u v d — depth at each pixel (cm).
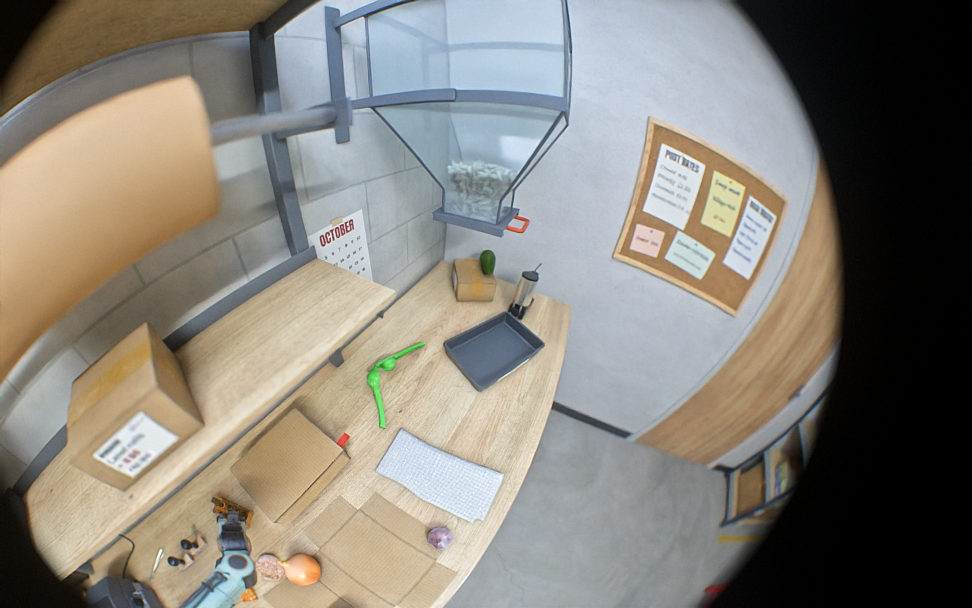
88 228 7.4
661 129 39.8
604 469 94.2
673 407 72.7
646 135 45.2
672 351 68.7
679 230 50.9
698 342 56.7
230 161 36.1
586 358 105.7
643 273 69.3
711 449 51.0
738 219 28.4
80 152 5.2
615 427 107.6
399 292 106.6
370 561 32.0
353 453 55.1
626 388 94.1
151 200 11.1
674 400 72.5
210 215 17.9
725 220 33.6
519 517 86.8
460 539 35.5
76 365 18.0
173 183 12.0
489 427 58.6
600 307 89.6
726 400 44.3
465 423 60.5
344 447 56.4
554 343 79.6
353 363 79.4
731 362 41.9
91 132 5.4
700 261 47.6
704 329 53.1
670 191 47.9
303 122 24.0
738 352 38.2
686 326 60.3
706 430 55.6
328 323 38.3
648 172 51.2
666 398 76.4
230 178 37.6
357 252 75.9
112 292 24.2
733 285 37.0
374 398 68.7
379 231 81.2
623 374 92.9
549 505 87.9
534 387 66.7
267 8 18.2
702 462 56.5
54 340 13.9
